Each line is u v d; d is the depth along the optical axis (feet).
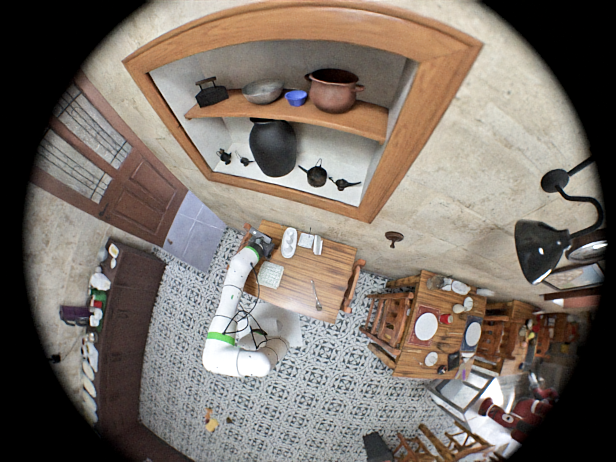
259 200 3.353
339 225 3.292
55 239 1.760
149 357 4.906
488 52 0.325
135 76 0.790
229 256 6.419
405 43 0.498
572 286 1.282
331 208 2.638
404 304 3.230
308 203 2.729
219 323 2.079
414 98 0.799
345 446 4.033
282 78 1.527
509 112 0.531
